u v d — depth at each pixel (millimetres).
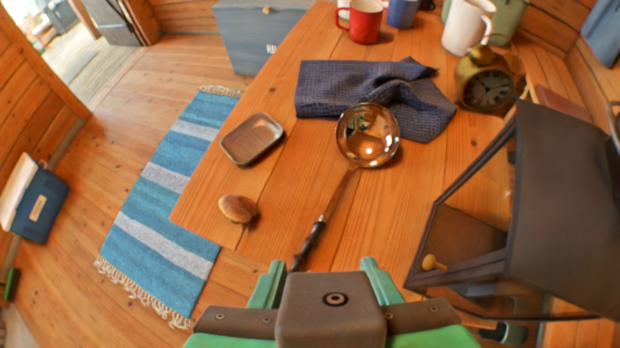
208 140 1257
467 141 392
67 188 1171
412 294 289
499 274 114
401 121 416
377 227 337
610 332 272
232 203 324
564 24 705
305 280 84
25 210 869
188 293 898
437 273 207
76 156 1330
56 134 1258
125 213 1089
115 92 1605
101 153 1310
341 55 518
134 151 1284
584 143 92
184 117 1357
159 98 1482
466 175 245
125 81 1657
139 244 1008
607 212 66
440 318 80
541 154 117
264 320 90
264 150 394
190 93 1465
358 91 449
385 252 319
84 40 2448
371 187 366
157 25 1829
